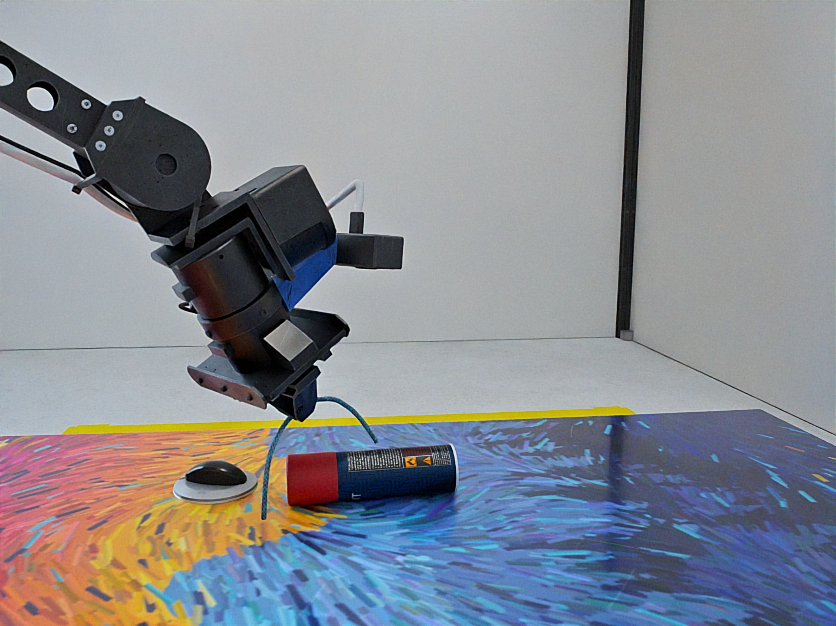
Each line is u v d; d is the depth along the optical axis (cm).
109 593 47.6
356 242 56.3
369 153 126.1
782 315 90.0
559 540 55.7
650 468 70.5
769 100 91.6
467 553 53.6
